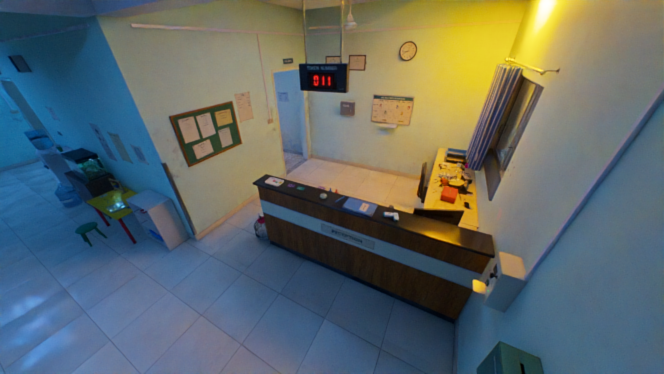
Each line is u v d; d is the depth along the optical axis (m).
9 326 2.351
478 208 2.583
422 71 3.752
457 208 2.628
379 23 3.719
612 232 0.737
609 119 0.886
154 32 2.297
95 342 2.198
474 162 2.939
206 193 3.296
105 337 2.235
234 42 3.119
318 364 1.995
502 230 1.687
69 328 2.318
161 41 2.368
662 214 0.598
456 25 3.268
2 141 5.528
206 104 2.973
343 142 5.140
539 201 1.259
